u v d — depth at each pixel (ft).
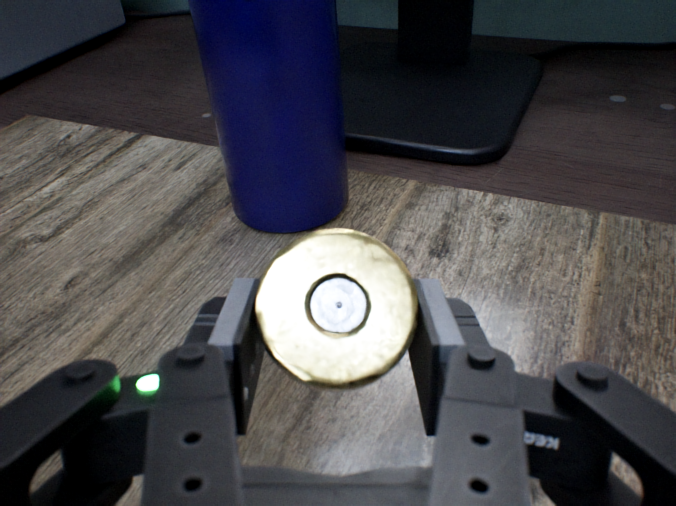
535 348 0.840
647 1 1.769
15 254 1.117
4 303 1.005
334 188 1.088
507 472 0.241
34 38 1.870
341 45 1.948
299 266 0.445
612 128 1.359
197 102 1.655
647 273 0.948
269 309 0.432
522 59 1.632
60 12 1.936
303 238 0.453
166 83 1.789
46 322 0.959
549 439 0.336
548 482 0.354
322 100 0.972
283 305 0.434
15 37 1.810
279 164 1.005
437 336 0.391
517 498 0.228
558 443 0.334
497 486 0.234
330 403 0.789
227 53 0.899
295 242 0.451
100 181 1.319
